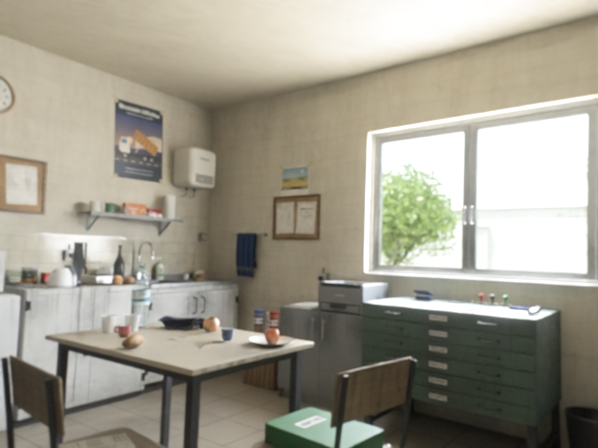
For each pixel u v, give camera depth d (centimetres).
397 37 334.5
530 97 322.6
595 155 304.0
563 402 301.7
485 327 262.7
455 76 354.0
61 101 386.1
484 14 302.4
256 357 183.9
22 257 361.3
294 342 212.3
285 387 375.7
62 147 386.2
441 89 359.8
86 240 399.9
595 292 294.5
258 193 466.4
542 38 320.7
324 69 392.4
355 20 312.2
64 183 387.0
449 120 357.9
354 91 405.8
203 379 168.7
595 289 294.6
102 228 412.0
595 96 303.1
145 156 445.6
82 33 344.6
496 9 296.4
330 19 311.6
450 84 355.9
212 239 502.7
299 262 430.9
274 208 450.6
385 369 162.3
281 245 445.0
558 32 315.3
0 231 350.7
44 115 375.7
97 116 409.8
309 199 426.9
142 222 442.9
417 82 371.7
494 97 336.4
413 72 374.2
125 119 430.4
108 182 416.8
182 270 477.7
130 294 365.1
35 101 370.7
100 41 356.1
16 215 359.1
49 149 378.2
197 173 456.1
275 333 204.1
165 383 263.9
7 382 159.6
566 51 311.8
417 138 376.4
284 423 176.0
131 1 298.4
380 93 390.6
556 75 314.2
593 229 302.2
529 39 325.4
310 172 429.1
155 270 452.7
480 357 259.3
